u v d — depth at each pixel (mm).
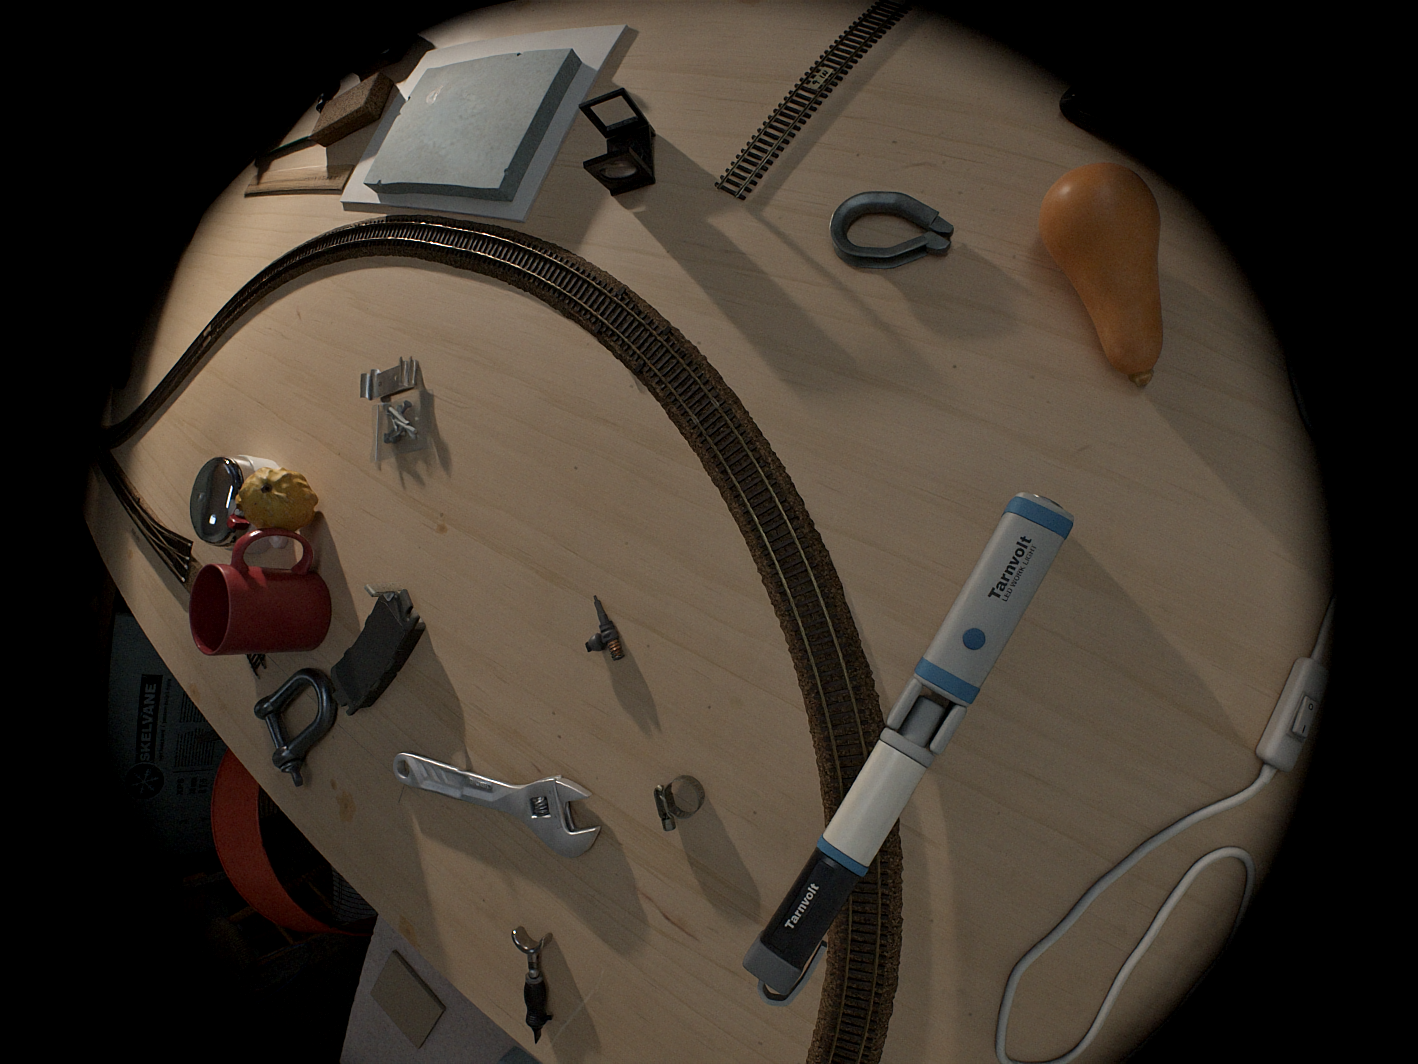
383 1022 697
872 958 318
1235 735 261
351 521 496
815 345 351
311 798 509
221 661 575
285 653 528
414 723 459
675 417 379
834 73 345
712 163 381
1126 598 285
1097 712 288
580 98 421
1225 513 267
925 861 317
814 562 339
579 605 405
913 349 329
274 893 1042
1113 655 286
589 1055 392
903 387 331
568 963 400
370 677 454
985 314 315
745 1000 351
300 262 546
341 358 515
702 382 369
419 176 459
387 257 499
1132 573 284
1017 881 298
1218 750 264
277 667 533
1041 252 303
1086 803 288
